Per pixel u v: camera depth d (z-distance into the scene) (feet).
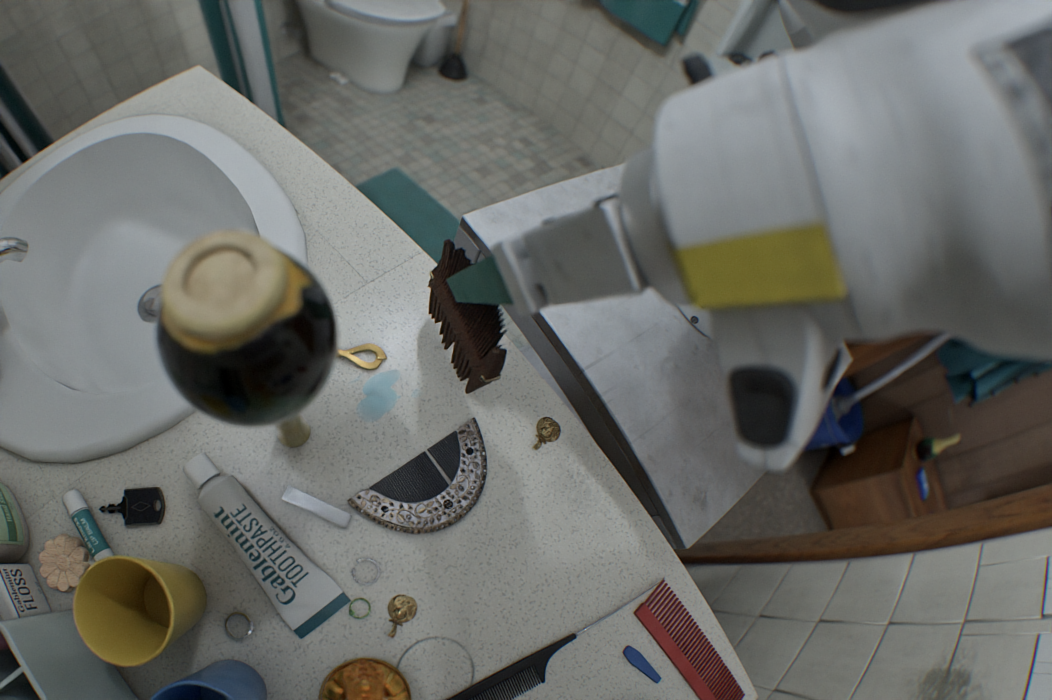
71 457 1.090
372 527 1.064
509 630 0.994
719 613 1.658
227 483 0.993
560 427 1.115
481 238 1.296
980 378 1.124
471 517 1.064
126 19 3.558
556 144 4.824
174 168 1.557
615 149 4.358
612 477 1.078
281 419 0.615
